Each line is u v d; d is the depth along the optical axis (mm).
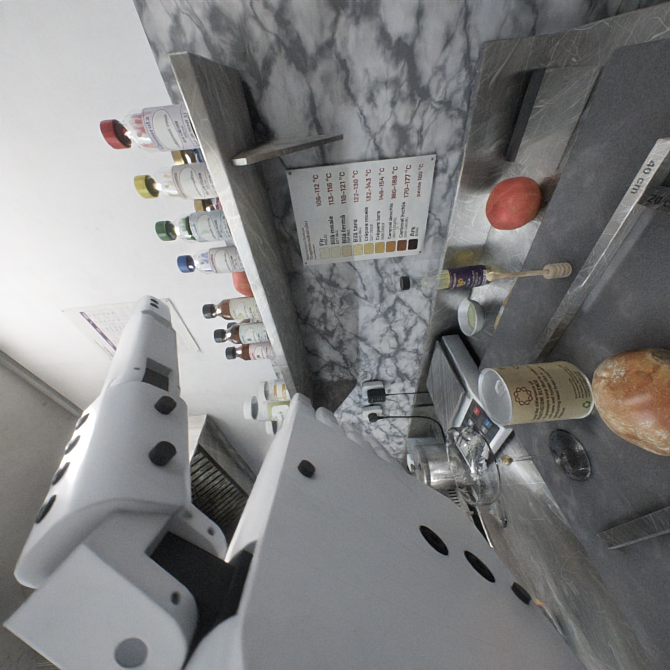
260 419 1133
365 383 982
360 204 564
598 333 327
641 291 276
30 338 766
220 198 343
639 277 277
